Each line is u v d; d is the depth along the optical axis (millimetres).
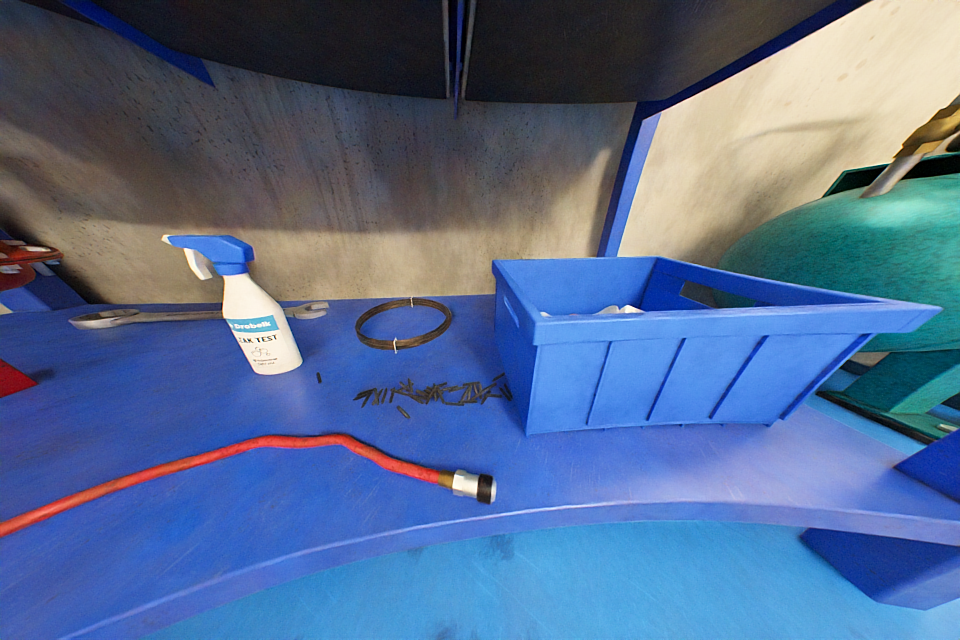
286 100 636
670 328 279
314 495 291
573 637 326
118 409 424
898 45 769
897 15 743
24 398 459
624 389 333
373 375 476
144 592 246
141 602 242
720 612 359
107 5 415
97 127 648
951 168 717
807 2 373
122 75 616
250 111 641
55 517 306
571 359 299
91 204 704
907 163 568
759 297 390
